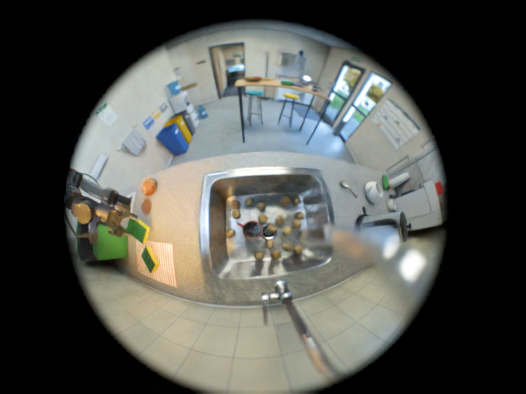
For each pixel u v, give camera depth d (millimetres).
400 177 304
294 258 421
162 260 278
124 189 355
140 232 218
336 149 1665
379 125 620
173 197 345
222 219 462
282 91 1808
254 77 593
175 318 136
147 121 631
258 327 159
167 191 351
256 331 145
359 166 428
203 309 218
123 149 434
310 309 195
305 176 393
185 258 291
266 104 2077
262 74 1423
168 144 1171
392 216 162
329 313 149
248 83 610
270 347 91
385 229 181
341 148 1699
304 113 2027
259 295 268
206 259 293
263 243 477
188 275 276
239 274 313
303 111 2068
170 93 747
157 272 261
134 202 334
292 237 486
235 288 273
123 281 155
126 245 260
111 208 119
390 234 158
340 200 360
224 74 2146
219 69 1272
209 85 1562
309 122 1886
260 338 120
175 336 75
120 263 232
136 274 240
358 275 260
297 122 1833
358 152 1438
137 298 127
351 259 297
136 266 252
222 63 1442
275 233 488
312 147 1606
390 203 335
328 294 237
